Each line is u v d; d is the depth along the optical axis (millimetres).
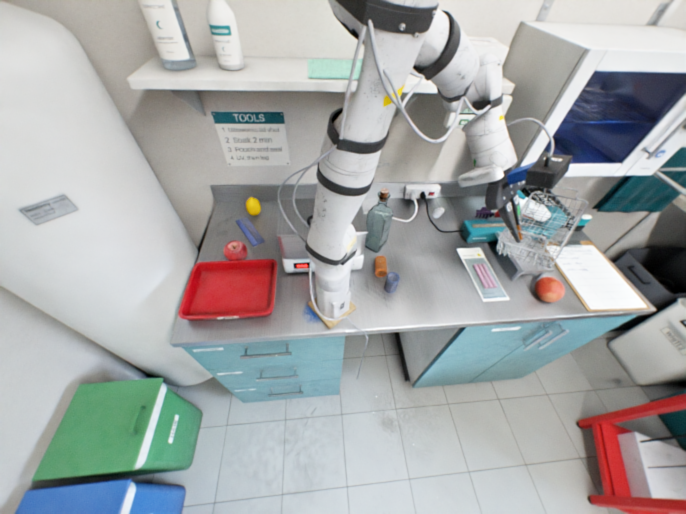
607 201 1186
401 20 251
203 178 1070
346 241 580
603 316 890
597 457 1381
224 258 955
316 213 499
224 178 1078
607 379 1636
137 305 865
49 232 602
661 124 737
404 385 1565
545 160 476
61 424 946
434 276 943
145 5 581
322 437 1386
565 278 958
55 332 1021
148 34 726
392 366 1632
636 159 820
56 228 605
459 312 855
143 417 969
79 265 684
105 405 988
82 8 677
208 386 1517
